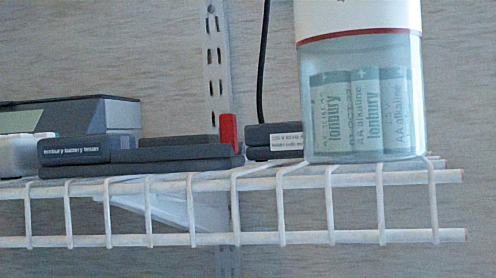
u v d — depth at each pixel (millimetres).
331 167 308
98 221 626
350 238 295
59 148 351
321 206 564
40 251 645
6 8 650
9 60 650
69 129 465
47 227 642
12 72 649
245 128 416
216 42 574
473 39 526
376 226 551
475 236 529
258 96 491
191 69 595
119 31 615
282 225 300
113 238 329
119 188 327
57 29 634
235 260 574
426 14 536
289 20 568
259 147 414
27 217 339
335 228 561
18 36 646
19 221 651
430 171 282
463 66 528
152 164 340
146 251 612
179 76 599
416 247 542
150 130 608
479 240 528
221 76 574
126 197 358
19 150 372
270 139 410
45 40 638
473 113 527
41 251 645
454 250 534
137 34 610
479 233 528
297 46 334
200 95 593
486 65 523
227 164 331
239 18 581
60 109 486
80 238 335
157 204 407
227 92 572
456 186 532
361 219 555
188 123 597
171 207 432
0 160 371
